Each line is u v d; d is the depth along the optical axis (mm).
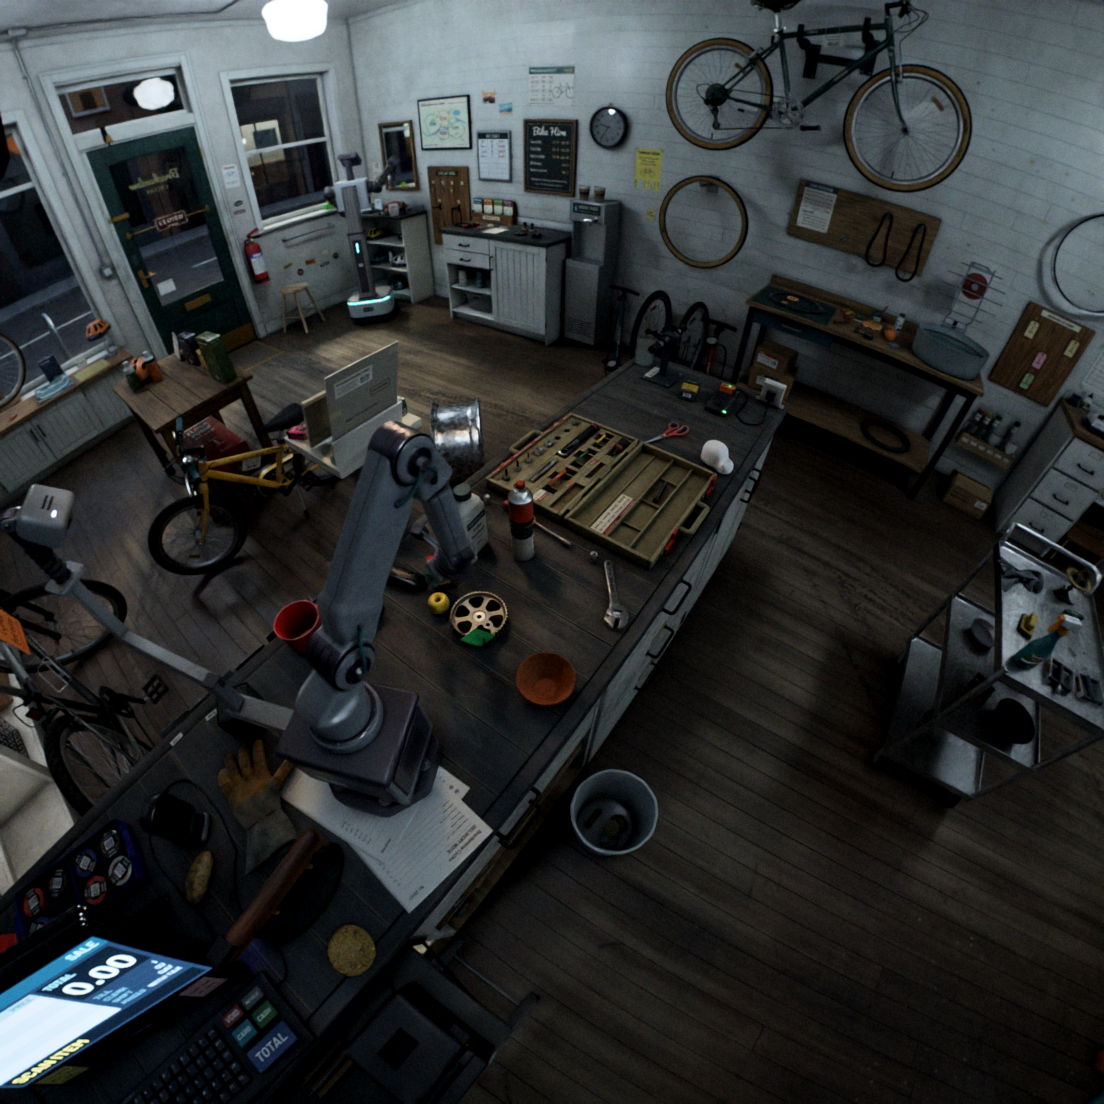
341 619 573
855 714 1831
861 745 1736
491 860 1206
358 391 1030
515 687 996
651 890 1415
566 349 3950
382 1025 556
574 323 3861
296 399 3431
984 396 2530
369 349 3989
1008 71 1399
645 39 2276
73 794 889
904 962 1173
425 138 3627
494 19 2591
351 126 3798
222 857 716
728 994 1174
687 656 2035
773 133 2319
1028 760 1196
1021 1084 831
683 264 3276
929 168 1948
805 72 1968
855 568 2381
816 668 1986
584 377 3616
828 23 1720
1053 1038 898
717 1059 1040
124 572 2253
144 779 792
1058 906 1193
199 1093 437
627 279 3622
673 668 1996
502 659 1038
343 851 753
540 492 1352
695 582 1713
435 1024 567
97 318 3019
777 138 2328
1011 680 1058
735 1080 992
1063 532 2289
